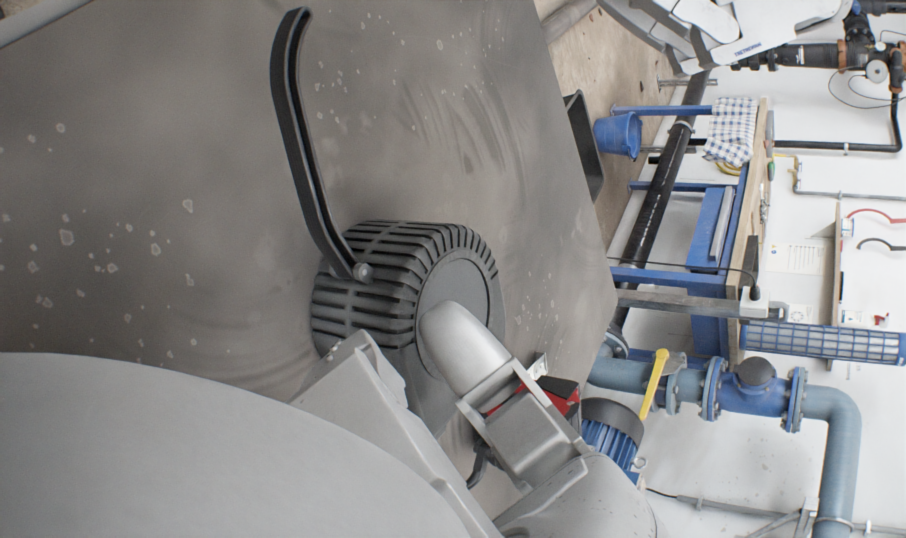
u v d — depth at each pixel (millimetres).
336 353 149
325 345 223
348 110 239
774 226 2820
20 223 125
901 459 1740
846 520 1307
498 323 264
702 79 3309
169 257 170
